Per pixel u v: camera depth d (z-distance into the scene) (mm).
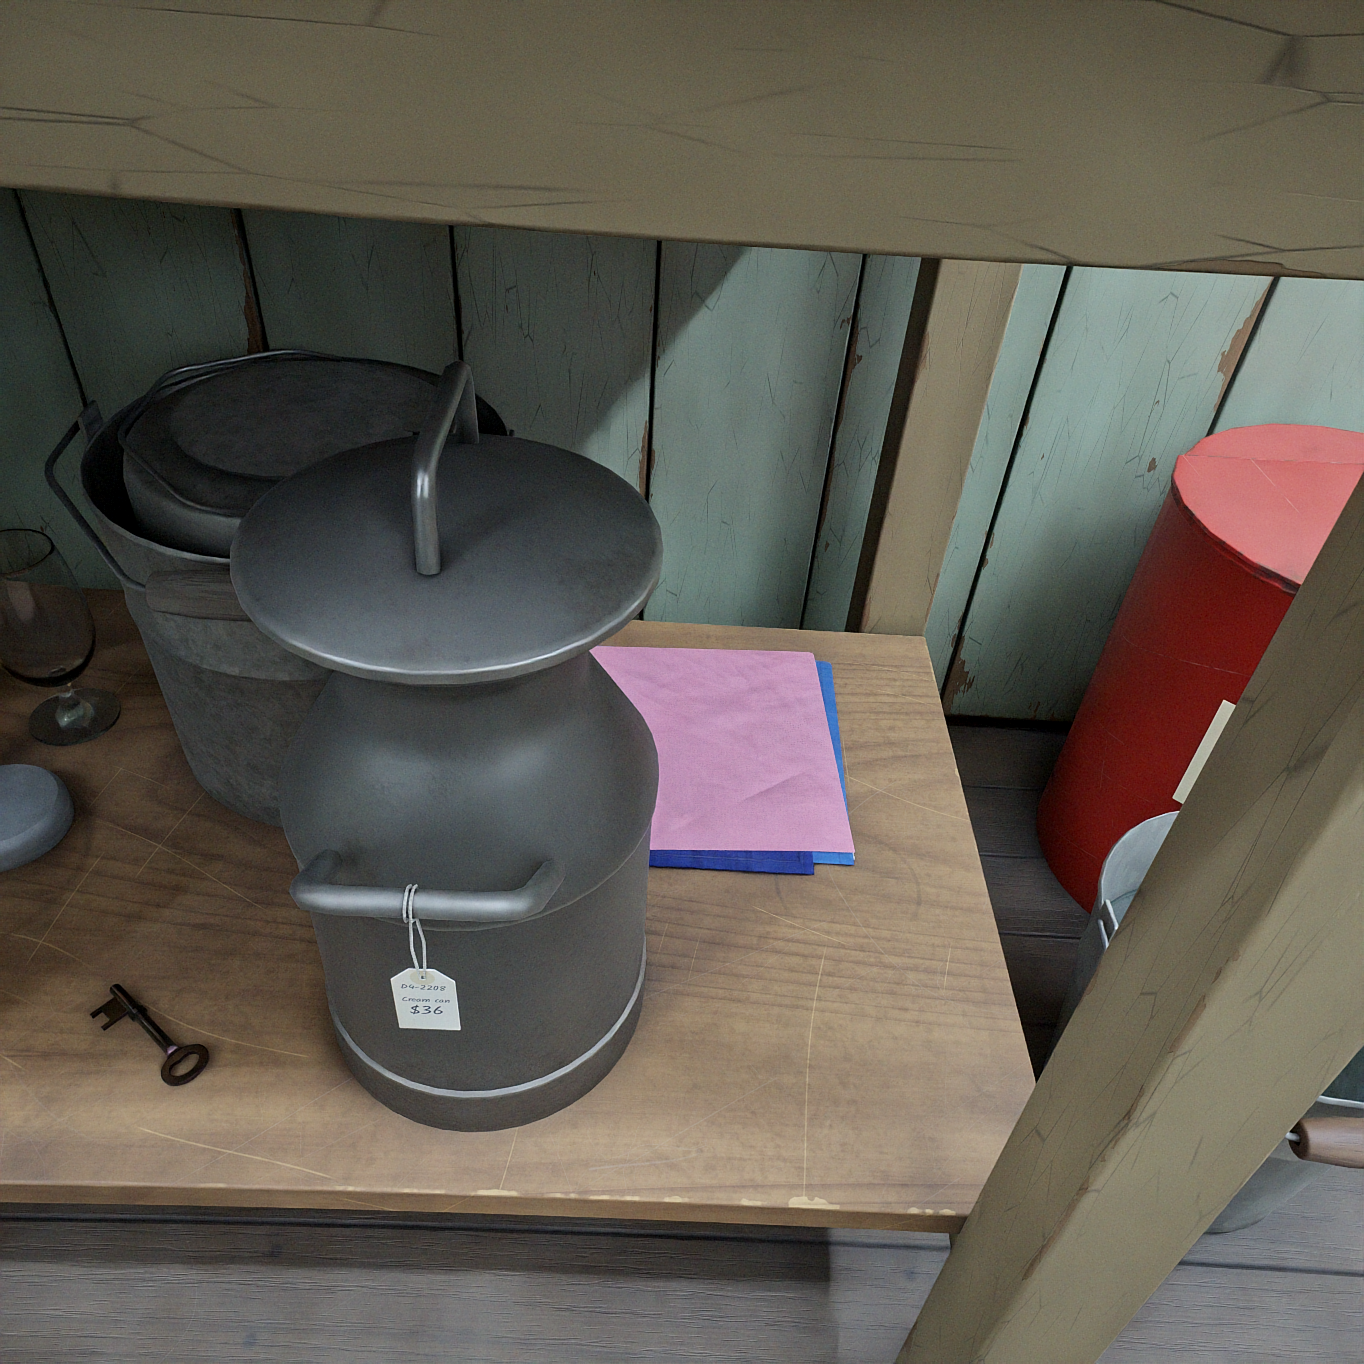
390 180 196
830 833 735
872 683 859
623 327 848
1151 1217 425
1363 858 288
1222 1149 389
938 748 808
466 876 451
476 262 817
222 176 196
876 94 186
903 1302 714
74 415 904
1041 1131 457
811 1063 613
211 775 709
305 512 419
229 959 640
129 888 673
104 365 874
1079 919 951
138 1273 701
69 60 185
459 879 451
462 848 448
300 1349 674
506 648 381
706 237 201
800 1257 729
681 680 841
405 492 413
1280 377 867
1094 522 957
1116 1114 389
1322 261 203
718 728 804
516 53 183
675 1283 713
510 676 382
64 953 637
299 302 841
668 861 709
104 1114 569
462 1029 513
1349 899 299
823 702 834
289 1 179
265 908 667
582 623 395
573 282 826
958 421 784
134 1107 572
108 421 664
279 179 196
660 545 438
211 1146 559
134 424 645
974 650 1052
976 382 765
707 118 188
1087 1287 468
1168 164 193
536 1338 685
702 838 724
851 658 880
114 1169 549
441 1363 672
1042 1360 522
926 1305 613
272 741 660
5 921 651
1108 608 1018
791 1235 739
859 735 814
